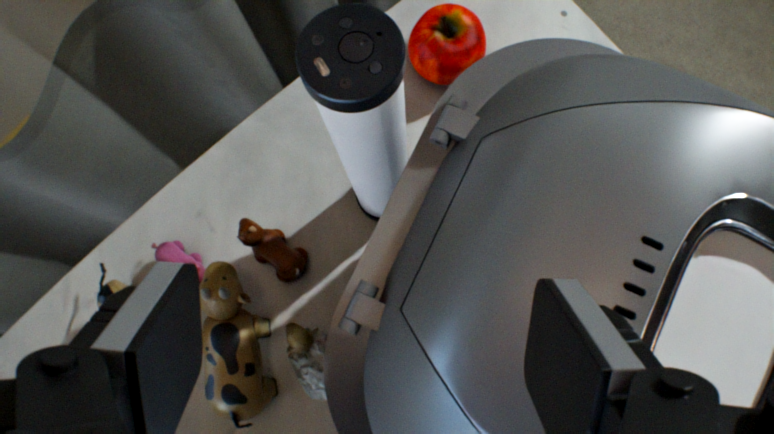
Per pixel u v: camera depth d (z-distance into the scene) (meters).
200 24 0.698
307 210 0.564
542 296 0.116
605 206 0.236
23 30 1.414
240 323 0.486
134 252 0.561
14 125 1.370
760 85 1.344
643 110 0.249
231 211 0.565
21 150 0.633
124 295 0.107
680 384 0.076
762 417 0.075
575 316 0.101
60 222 0.953
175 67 0.847
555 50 0.313
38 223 0.908
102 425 0.055
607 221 0.235
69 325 0.551
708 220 0.233
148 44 0.763
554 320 0.108
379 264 0.298
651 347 0.225
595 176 0.241
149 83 0.846
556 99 0.265
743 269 0.239
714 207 0.233
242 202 0.566
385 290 0.292
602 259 0.231
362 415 0.286
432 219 0.282
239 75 0.854
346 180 0.567
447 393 0.239
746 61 1.355
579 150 0.247
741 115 0.246
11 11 1.426
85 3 1.419
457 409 0.236
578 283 0.115
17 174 0.689
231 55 0.792
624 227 0.232
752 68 1.352
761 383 0.231
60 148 0.694
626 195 0.236
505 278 0.239
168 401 0.097
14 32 1.415
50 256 0.987
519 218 0.245
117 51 0.735
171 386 0.099
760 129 0.244
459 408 0.236
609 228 0.234
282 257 0.520
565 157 0.247
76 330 0.550
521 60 0.313
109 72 0.744
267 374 0.540
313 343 0.496
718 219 0.236
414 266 0.276
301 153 0.572
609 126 0.248
